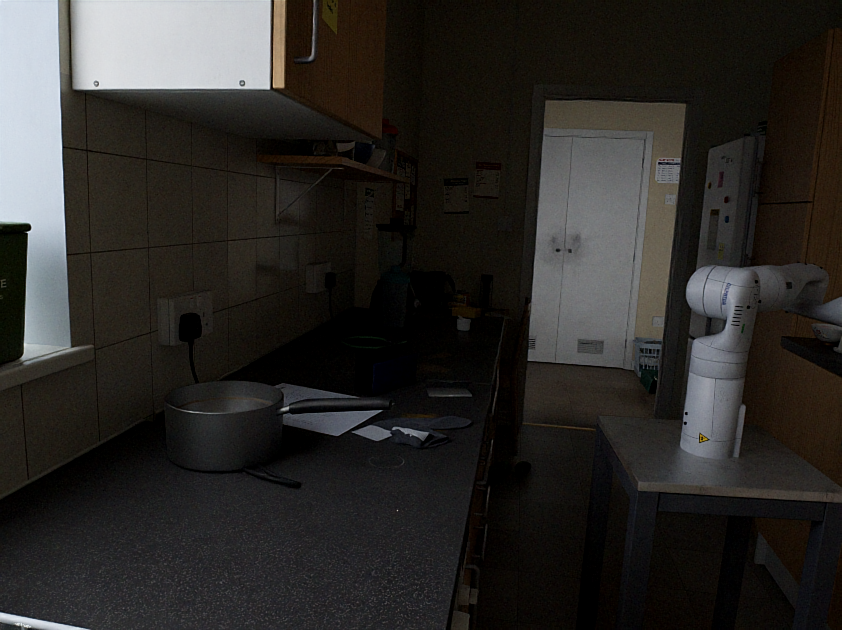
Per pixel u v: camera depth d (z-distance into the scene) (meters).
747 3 3.329
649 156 5.200
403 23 3.051
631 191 5.281
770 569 2.329
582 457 3.428
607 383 5.010
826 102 2.137
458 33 3.593
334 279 2.011
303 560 0.687
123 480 0.861
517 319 3.802
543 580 2.241
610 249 5.384
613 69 3.492
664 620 2.032
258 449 0.922
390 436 1.082
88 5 0.843
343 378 1.439
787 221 2.365
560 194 5.377
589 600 1.318
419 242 3.822
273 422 0.942
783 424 2.198
